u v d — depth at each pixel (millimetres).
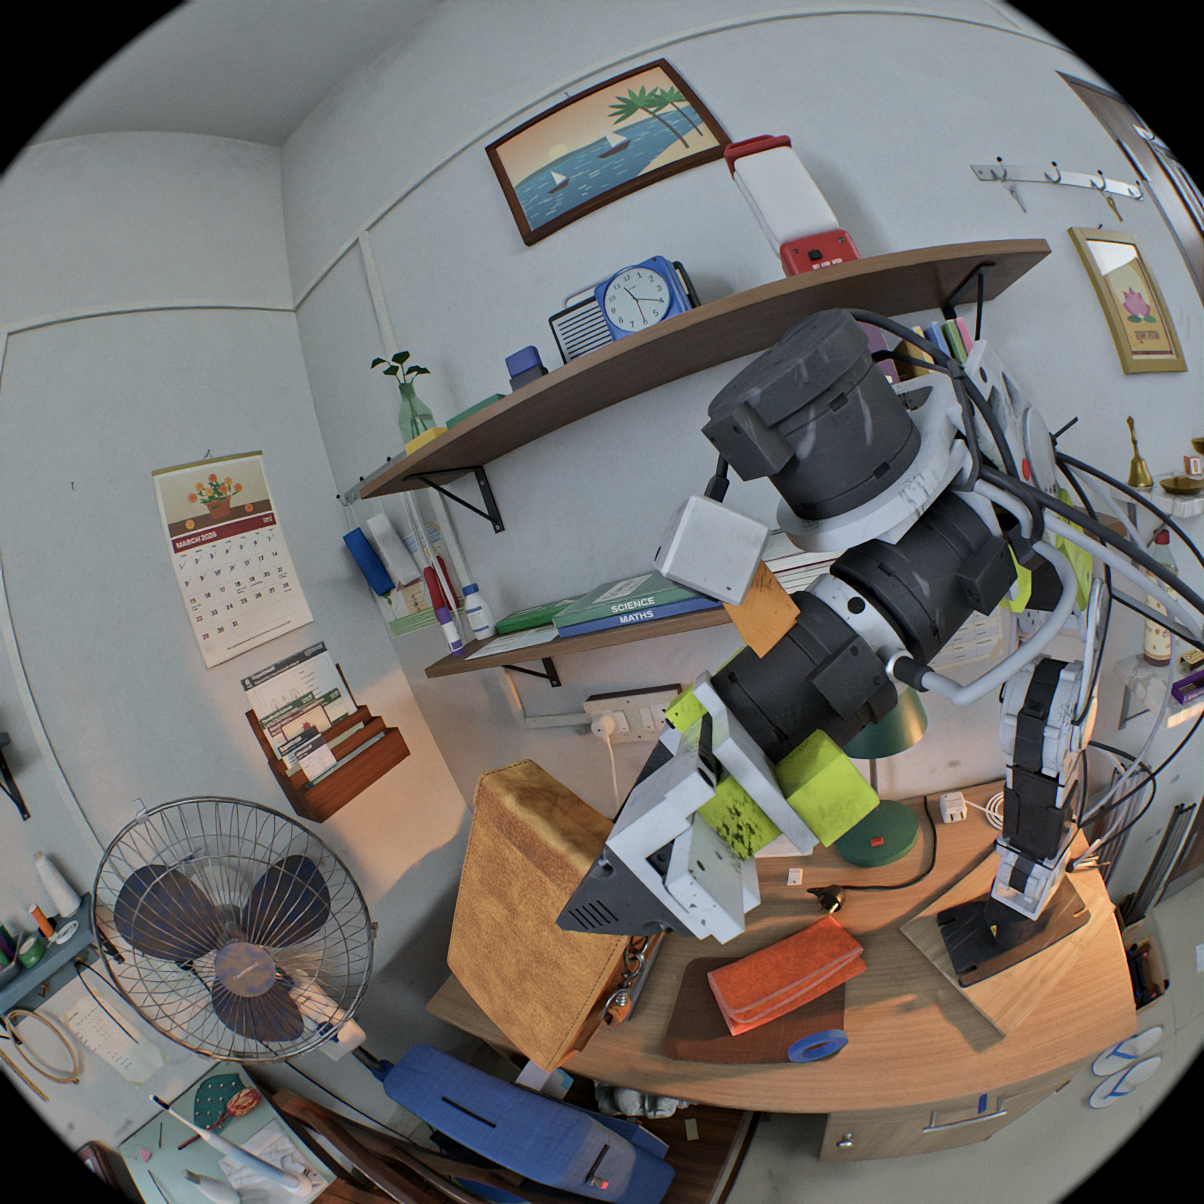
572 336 571
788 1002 408
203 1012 427
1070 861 272
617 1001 178
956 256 261
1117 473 358
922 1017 303
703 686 161
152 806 519
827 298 383
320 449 987
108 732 476
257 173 685
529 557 851
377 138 628
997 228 317
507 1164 221
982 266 266
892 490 118
